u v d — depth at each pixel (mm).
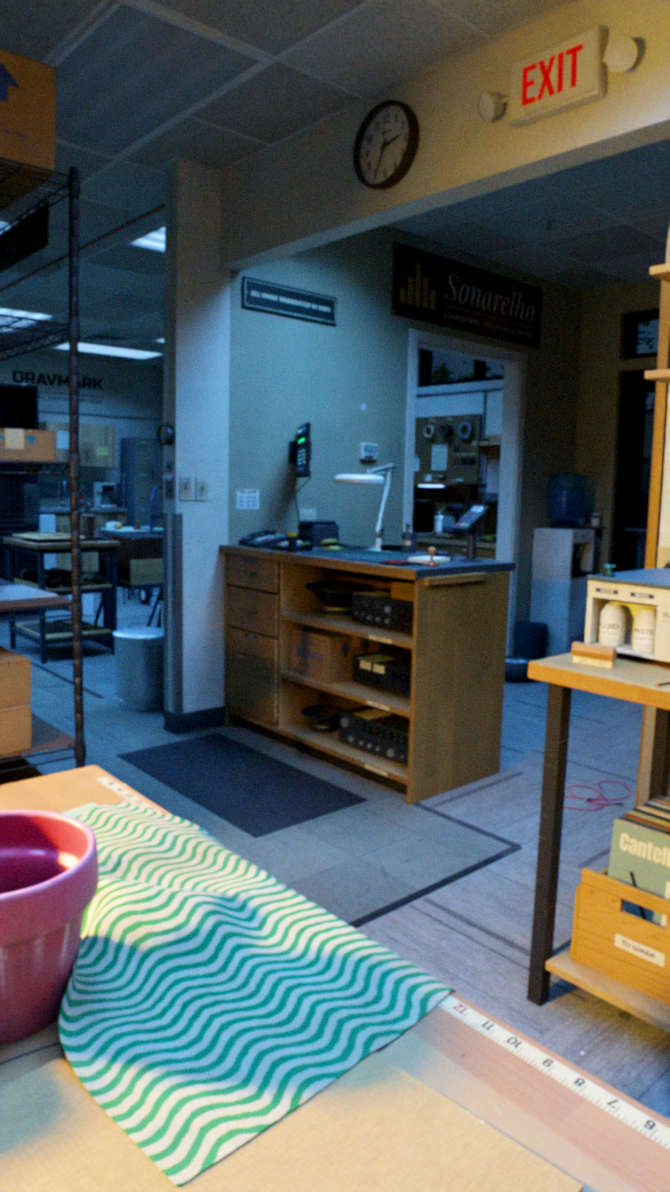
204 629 3991
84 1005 576
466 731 3320
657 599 1774
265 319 4032
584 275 5445
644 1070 1677
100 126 3259
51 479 9708
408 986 614
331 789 3274
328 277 4272
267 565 3740
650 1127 473
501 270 5230
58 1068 509
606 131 2286
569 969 1853
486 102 2508
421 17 2443
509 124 2484
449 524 7021
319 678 3567
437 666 3149
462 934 2217
